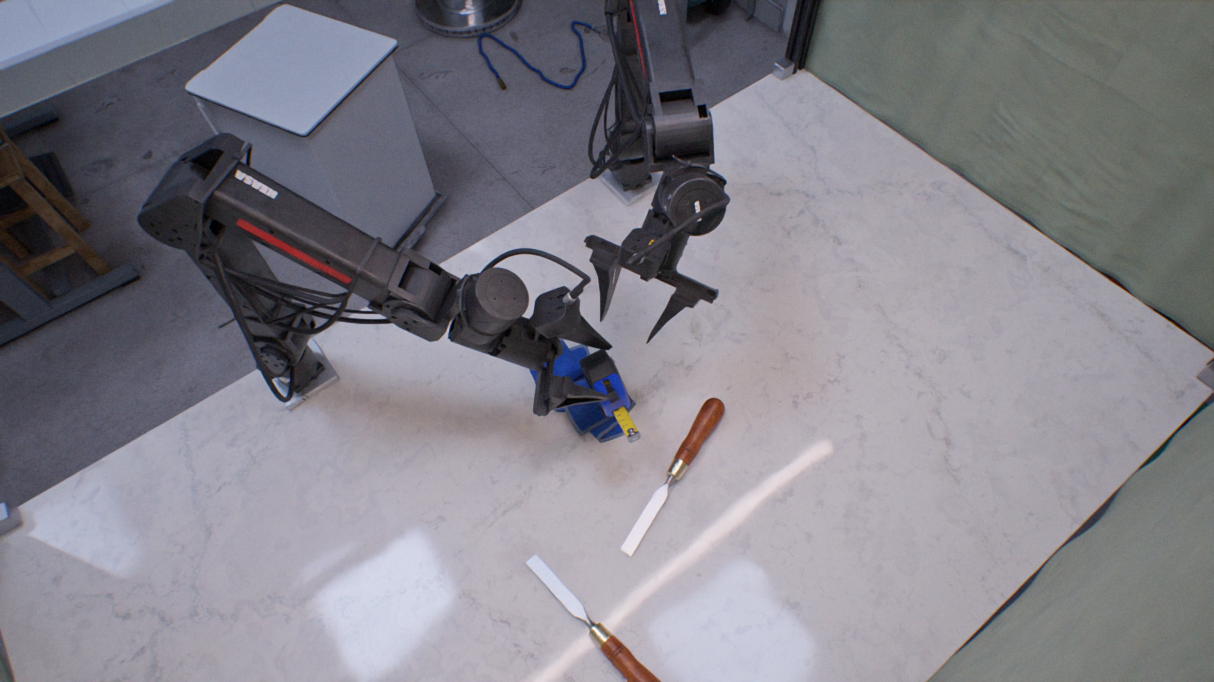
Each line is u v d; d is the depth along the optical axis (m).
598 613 0.895
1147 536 0.655
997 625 0.824
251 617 0.905
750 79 2.741
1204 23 0.860
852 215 1.219
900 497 0.961
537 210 1.246
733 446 1.006
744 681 0.850
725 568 0.919
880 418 1.021
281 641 0.889
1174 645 0.405
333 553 0.945
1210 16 0.852
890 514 0.949
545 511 0.965
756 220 1.219
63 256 2.220
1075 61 1.002
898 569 0.912
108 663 0.882
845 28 1.292
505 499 0.976
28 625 0.909
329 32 1.963
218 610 0.911
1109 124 1.013
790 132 1.327
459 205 2.450
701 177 0.761
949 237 1.188
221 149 0.709
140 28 0.243
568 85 2.755
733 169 1.283
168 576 0.935
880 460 0.989
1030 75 1.067
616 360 1.084
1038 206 1.174
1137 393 1.030
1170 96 0.930
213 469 1.012
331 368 1.077
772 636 0.875
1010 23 1.048
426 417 1.044
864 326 1.102
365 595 0.915
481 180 2.508
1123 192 1.048
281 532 0.961
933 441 1.001
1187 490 0.676
